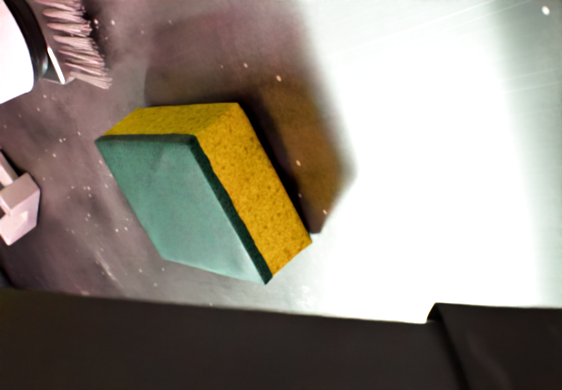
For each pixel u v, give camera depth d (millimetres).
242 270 387
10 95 469
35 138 620
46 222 718
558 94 245
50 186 654
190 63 393
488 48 255
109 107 488
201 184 367
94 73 448
